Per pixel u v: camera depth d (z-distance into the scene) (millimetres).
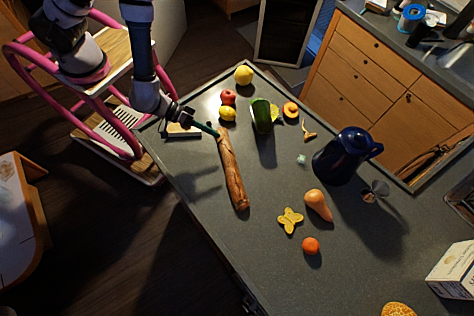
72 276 1478
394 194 876
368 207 847
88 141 1712
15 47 965
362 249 777
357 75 1584
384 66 1402
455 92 1154
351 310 695
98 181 1775
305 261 750
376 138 1694
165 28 2187
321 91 1938
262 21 2070
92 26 2009
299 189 863
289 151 936
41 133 1936
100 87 928
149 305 1431
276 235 782
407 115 1423
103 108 1011
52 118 2010
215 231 776
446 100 1213
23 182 1373
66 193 1719
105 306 1416
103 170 1818
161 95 734
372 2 1374
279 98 1062
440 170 936
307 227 800
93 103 998
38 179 1755
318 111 2085
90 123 1784
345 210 836
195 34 2633
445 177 923
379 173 914
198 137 941
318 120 1003
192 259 1564
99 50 916
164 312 1419
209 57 2474
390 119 1531
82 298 1428
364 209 842
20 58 1808
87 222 1634
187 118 748
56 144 1898
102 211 1674
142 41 617
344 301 704
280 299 697
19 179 1354
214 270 1541
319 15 2943
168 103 732
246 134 962
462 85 1174
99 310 1405
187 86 2268
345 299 707
